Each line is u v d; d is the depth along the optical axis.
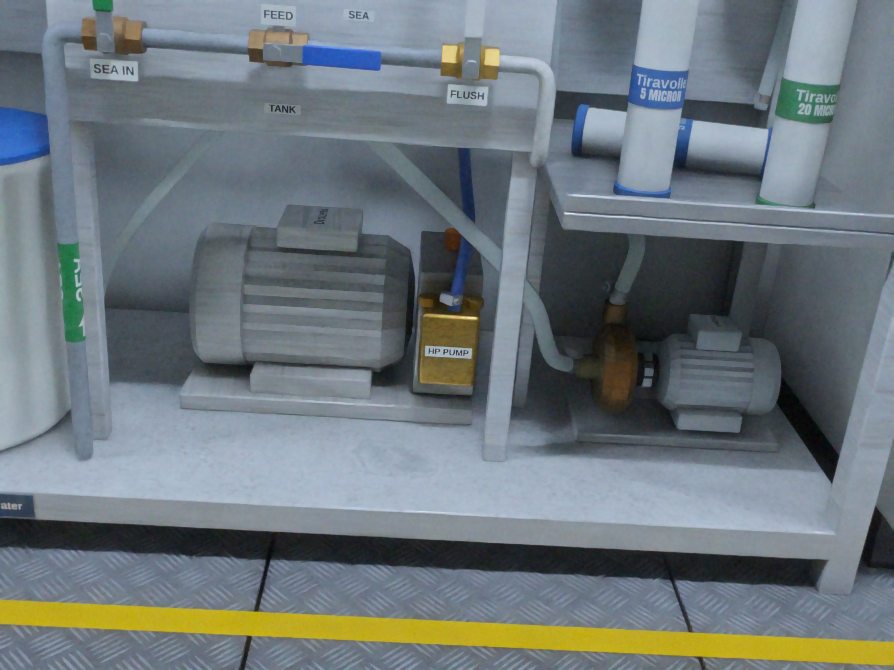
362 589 1.208
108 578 1.192
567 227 1.092
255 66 1.108
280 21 1.051
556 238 1.688
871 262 1.365
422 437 1.372
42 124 1.262
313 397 1.403
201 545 1.264
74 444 1.246
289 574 1.224
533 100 1.128
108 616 1.130
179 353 1.555
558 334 1.757
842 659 1.155
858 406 1.188
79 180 1.169
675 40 1.077
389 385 1.454
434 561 1.269
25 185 1.161
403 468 1.294
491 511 1.219
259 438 1.337
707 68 1.531
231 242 1.384
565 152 1.346
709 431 1.418
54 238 1.231
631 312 1.743
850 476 1.200
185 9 1.083
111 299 1.716
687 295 1.732
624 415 1.443
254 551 1.261
